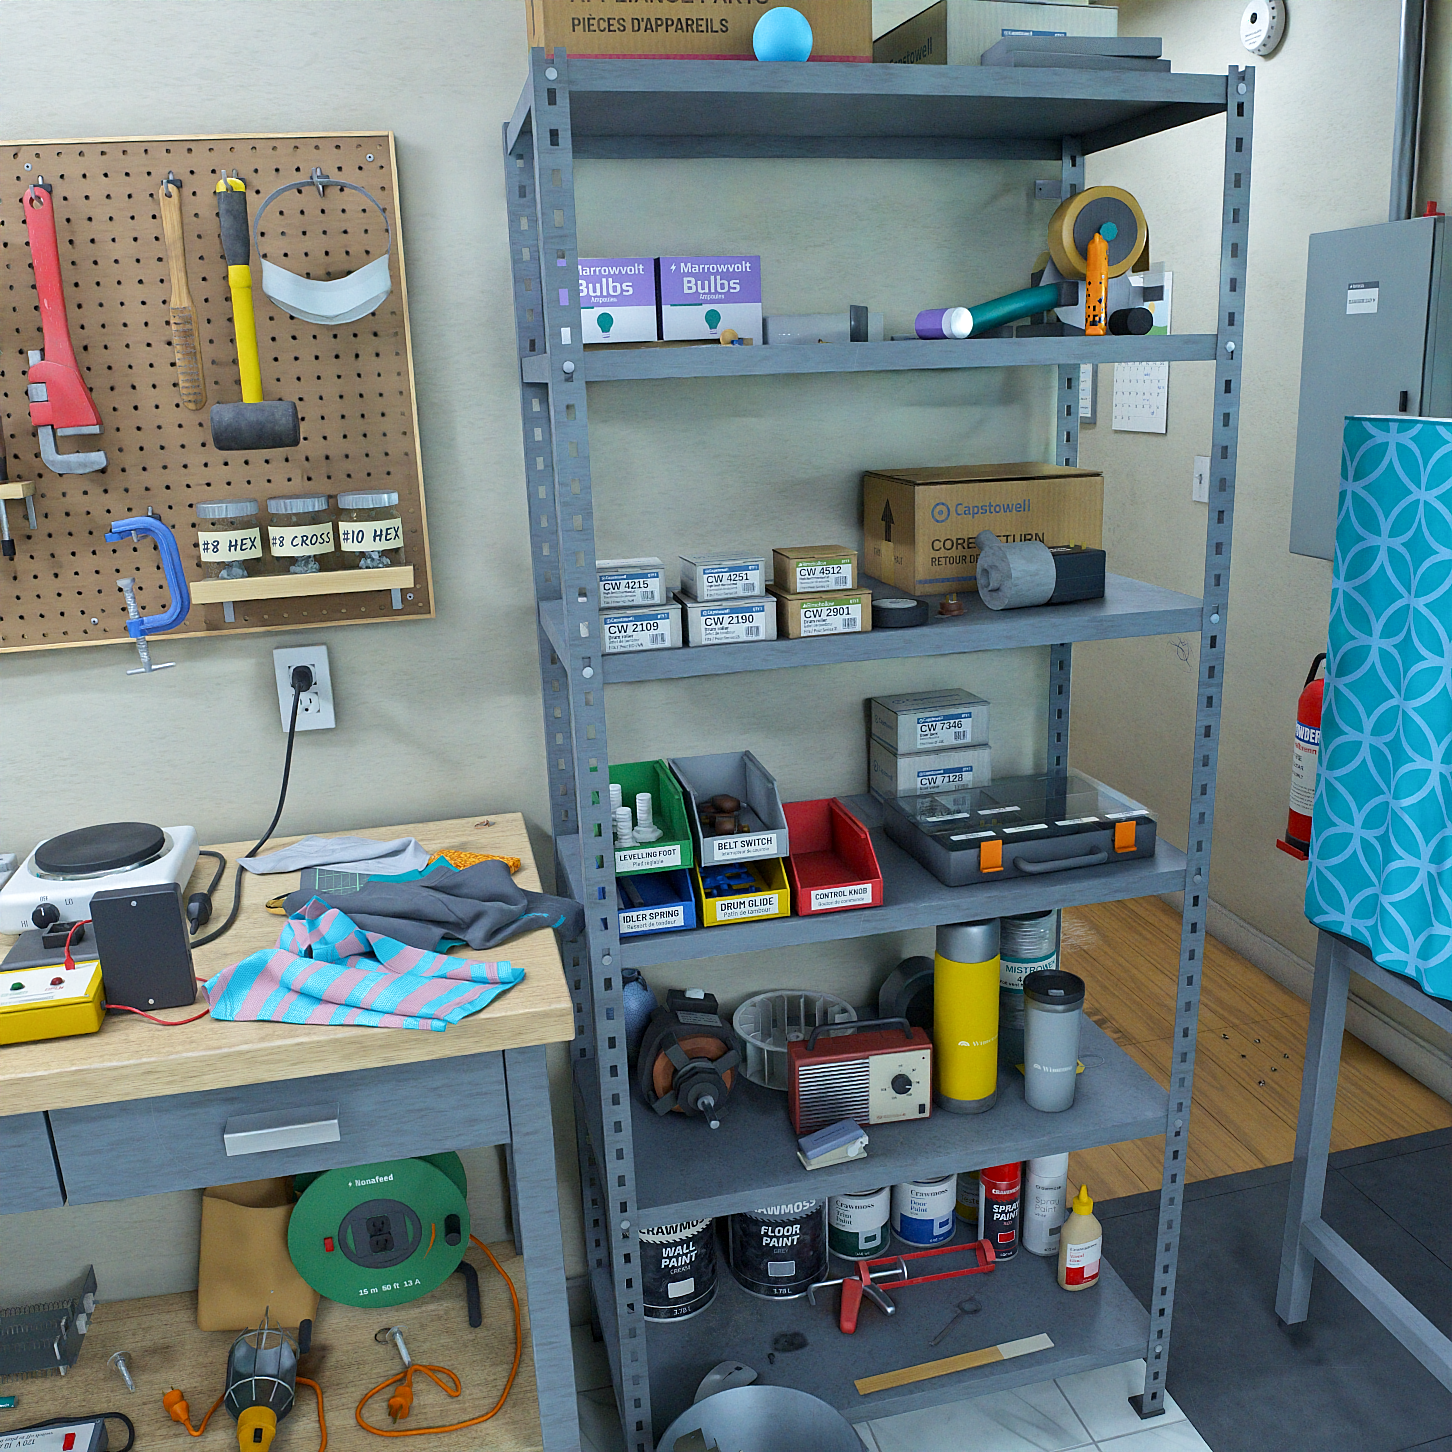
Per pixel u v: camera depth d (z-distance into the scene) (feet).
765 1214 6.295
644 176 5.567
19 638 5.377
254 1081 4.052
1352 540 5.483
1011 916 6.683
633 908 4.903
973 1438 6.074
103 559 5.377
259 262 5.228
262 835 5.911
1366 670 5.514
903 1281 6.401
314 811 5.939
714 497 5.995
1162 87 4.524
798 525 6.121
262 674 5.731
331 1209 5.741
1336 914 5.841
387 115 5.274
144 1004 4.253
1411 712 5.221
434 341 5.544
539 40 4.525
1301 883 10.074
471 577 5.835
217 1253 5.858
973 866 5.289
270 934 4.840
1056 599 5.147
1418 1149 8.116
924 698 6.256
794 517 6.106
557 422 4.338
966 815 5.541
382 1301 5.922
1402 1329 5.707
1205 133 10.294
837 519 6.157
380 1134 4.357
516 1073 4.425
